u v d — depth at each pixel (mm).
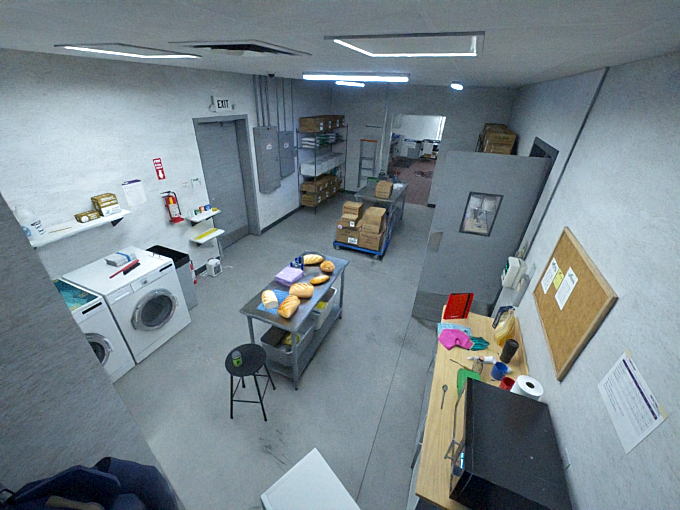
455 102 6089
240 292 4004
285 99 5345
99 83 2673
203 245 4309
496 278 3069
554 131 2575
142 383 2734
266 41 1337
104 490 745
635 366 987
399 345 3261
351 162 7623
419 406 2630
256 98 4529
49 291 651
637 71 1444
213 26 1052
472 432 1295
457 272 3174
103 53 2187
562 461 1254
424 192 8437
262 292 2651
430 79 3925
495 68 2135
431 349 3226
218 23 1000
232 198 4938
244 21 954
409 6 721
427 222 6450
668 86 1179
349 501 1396
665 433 820
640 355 979
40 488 670
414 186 8953
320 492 1423
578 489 1119
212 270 4225
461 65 2024
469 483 1186
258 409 2552
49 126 2423
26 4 849
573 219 1751
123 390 2665
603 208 1443
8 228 567
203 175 4013
